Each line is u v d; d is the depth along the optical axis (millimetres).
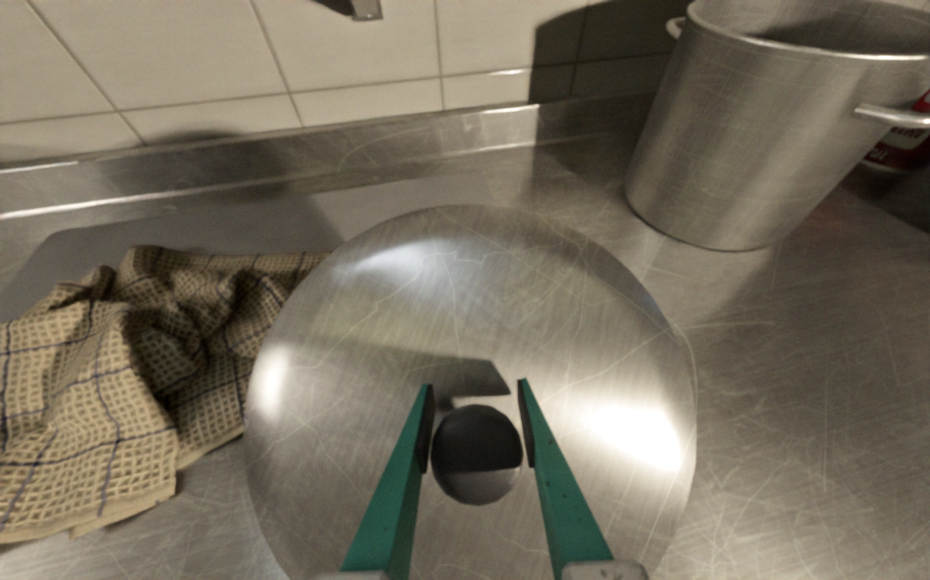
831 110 255
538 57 463
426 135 482
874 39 322
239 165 455
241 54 389
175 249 371
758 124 279
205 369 280
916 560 205
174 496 234
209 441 253
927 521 217
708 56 284
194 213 429
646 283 348
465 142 504
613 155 508
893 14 307
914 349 295
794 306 326
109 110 400
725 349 298
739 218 339
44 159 412
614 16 447
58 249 390
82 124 404
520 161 502
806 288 340
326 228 405
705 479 235
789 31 362
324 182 476
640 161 394
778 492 229
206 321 287
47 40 345
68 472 231
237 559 211
